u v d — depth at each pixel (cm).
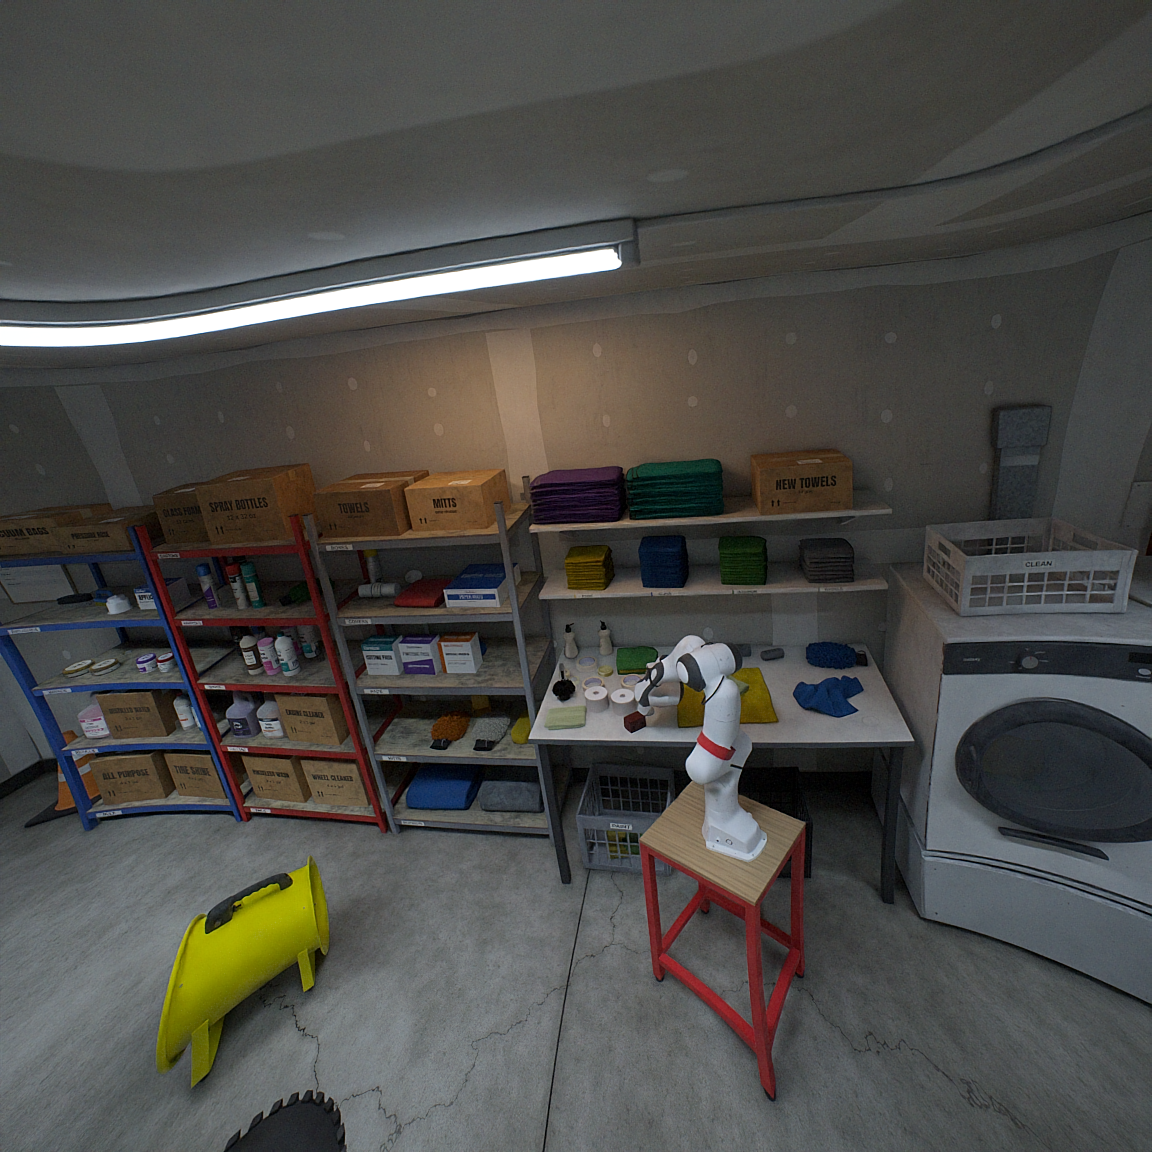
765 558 252.7
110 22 28.5
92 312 97.4
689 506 246.0
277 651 295.9
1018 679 198.9
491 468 286.0
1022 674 198.1
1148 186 146.1
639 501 251.6
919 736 228.8
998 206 108.7
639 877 271.3
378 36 27.3
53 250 65.4
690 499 246.1
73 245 62.7
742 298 243.3
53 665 380.1
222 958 225.6
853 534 266.1
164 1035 218.5
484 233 79.1
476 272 85.6
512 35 28.1
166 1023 218.6
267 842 315.0
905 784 247.6
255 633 308.9
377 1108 209.9
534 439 277.6
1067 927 224.2
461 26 27.0
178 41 28.6
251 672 304.5
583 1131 196.1
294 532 262.2
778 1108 196.9
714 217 80.5
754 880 182.6
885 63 38.1
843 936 234.0
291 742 310.8
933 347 236.3
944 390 240.6
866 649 276.2
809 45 33.6
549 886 272.0
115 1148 229.0
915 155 61.0
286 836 317.7
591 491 252.0
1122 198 153.0
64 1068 252.4
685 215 81.0
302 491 286.3
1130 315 223.4
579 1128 196.6
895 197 76.0
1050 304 224.8
